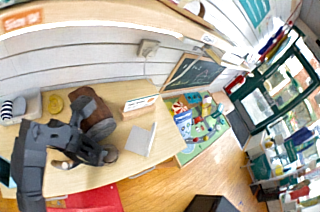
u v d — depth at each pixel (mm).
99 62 433
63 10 62
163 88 853
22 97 262
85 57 377
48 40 237
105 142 385
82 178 274
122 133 434
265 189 1189
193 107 1113
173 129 539
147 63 575
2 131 171
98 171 313
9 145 172
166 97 1019
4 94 217
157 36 452
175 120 741
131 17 105
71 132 172
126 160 377
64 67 360
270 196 964
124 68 533
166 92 935
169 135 511
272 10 474
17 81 242
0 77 166
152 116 537
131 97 553
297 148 917
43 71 306
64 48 297
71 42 297
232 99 2599
